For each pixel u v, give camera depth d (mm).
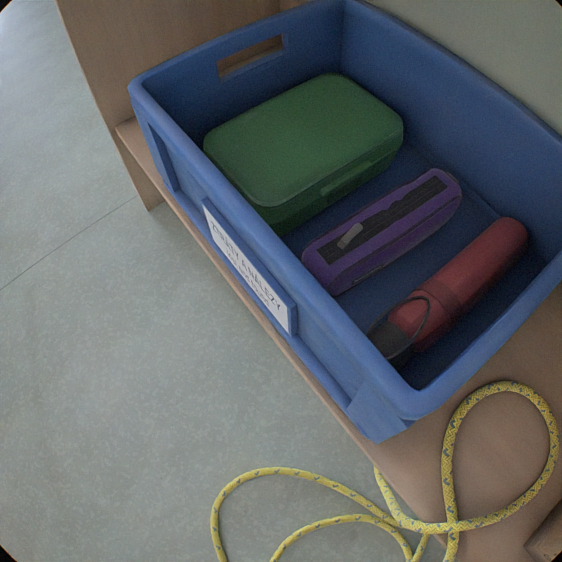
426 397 251
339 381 391
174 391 644
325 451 597
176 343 678
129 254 754
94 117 928
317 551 532
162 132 362
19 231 791
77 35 447
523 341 435
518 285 450
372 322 439
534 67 351
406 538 533
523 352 429
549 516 338
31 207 817
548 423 385
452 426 391
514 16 327
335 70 562
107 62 510
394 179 520
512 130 387
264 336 679
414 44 426
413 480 379
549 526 317
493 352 262
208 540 542
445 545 349
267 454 598
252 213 314
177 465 593
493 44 377
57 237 779
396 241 424
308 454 596
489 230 436
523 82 377
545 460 374
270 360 661
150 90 409
